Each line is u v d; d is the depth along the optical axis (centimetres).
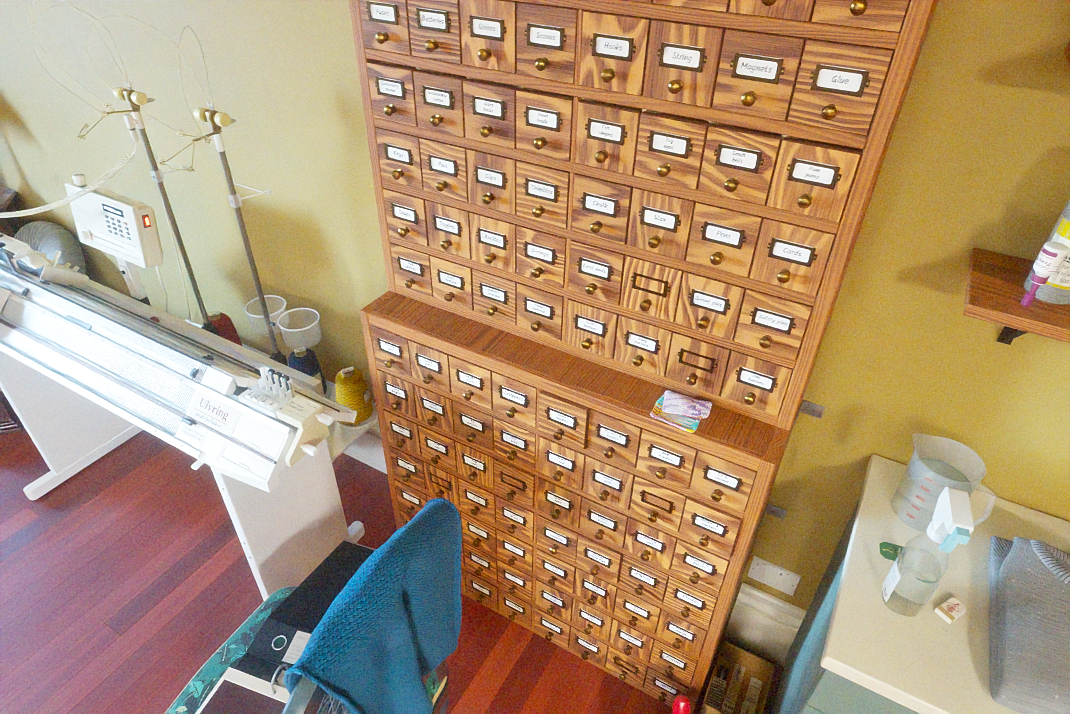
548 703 173.4
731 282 112.3
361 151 163.1
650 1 95.4
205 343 181.9
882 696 101.0
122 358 164.2
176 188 211.2
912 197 107.9
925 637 103.9
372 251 180.3
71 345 170.9
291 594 146.4
